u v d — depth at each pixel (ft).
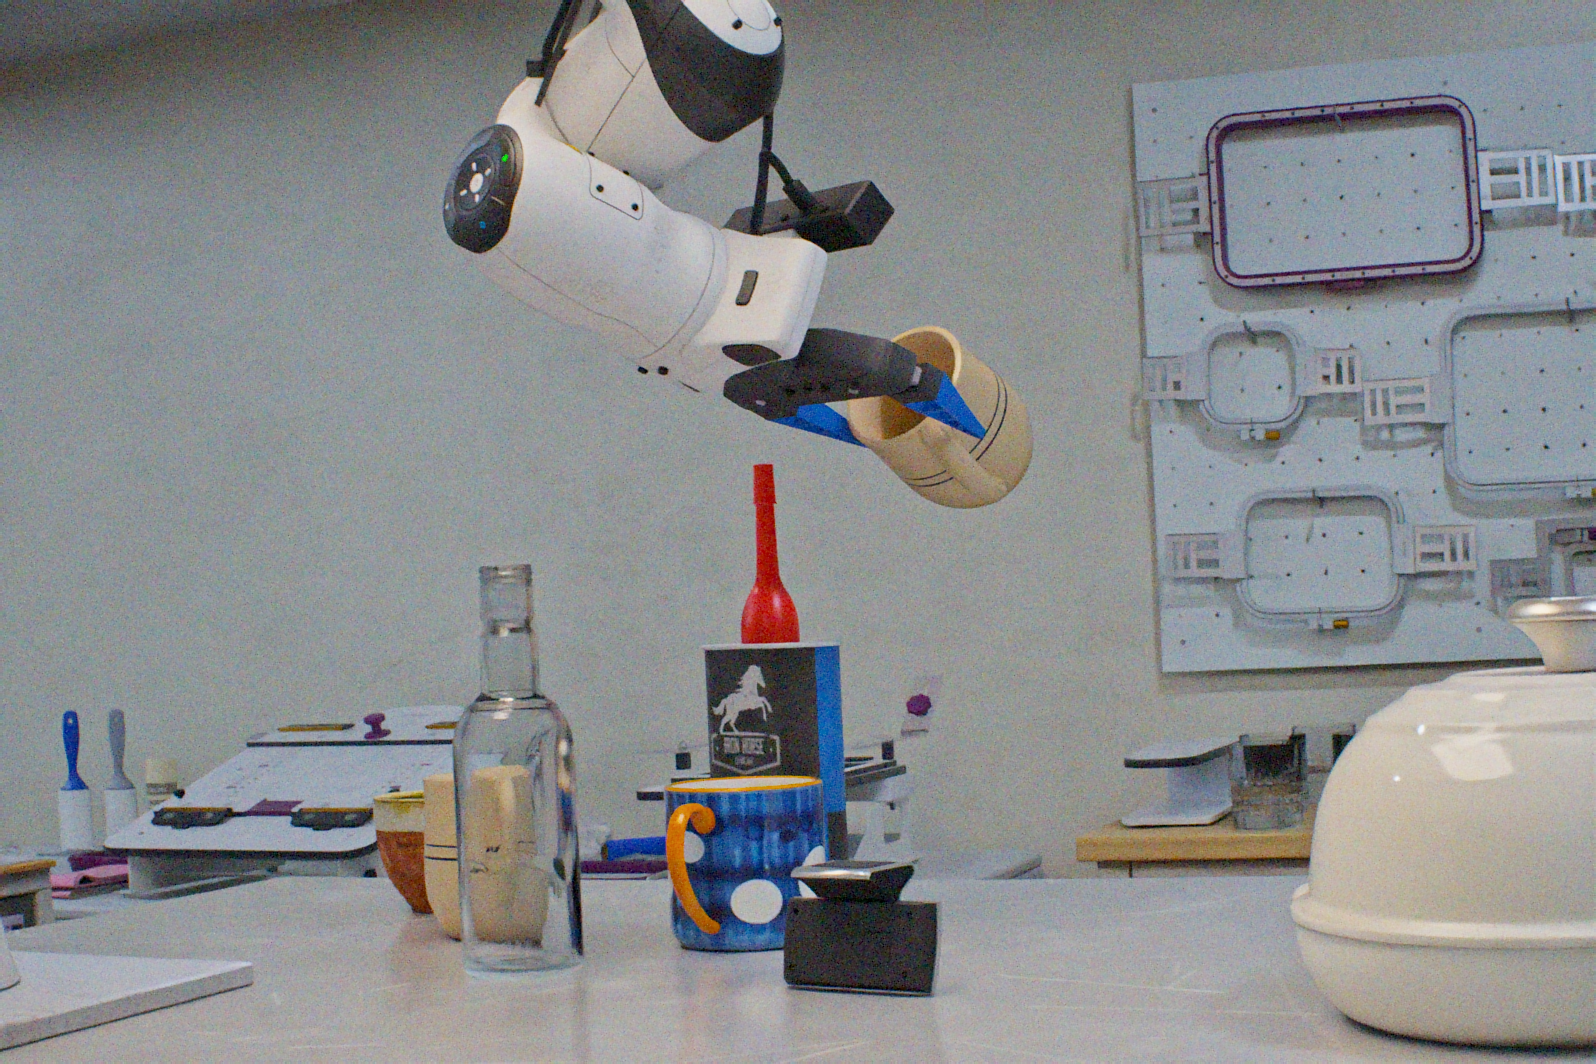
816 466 11.392
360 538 12.265
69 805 12.320
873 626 11.283
